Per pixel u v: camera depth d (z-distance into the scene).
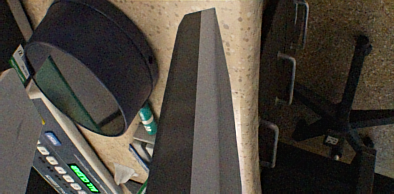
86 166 0.598
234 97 0.301
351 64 1.052
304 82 1.355
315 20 1.104
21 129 0.082
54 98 0.329
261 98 0.529
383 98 1.206
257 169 0.440
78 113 0.329
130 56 0.276
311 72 1.296
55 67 0.274
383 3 0.912
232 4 0.224
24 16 0.333
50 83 0.305
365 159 0.840
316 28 1.127
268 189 1.077
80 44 0.250
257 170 0.442
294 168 0.912
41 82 0.314
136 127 0.437
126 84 0.275
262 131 0.620
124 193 0.740
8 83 0.079
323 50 1.185
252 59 0.266
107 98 0.274
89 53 0.252
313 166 0.900
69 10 0.263
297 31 0.910
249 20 0.232
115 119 0.298
